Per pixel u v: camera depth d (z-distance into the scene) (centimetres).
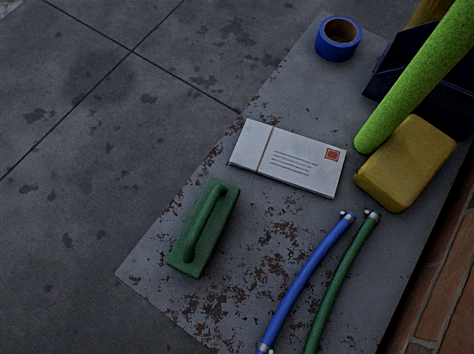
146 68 175.9
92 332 127.2
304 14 190.2
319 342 54.1
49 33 186.0
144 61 177.8
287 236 60.8
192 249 51.3
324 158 65.4
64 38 184.5
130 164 154.4
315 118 70.4
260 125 68.3
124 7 193.3
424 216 62.0
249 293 57.1
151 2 194.7
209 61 177.4
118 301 131.5
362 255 59.4
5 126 162.9
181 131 161.0
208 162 66.7
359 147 65.4
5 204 147.4
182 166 153.8
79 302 131.4
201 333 54.7
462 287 46.0
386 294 56.8
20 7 193.9
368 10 191.1
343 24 76.1
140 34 185.2
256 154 65.8
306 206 63.0
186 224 56.6
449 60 40.7
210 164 66.5
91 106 167.0
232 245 60.3
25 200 148.0
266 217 62.2
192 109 165.8
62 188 150.1
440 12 131.7
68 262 137.5
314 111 71.1
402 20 187.9
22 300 131.9
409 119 63.5
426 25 65.9
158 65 176.7
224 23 187.9
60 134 160.9
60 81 173.1
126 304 131.0
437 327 46.0
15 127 162.6
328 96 72.6
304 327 54.9
